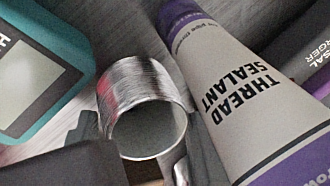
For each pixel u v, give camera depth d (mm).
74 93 194
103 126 206
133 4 208
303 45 237
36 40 166
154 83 205
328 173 117
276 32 264
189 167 208
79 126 203
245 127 139
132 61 223
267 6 245
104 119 206
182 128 224
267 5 245
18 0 166
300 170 122
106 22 210
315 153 123
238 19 244
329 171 118
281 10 252
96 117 220
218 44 167
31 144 250
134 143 234
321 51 236
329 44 234
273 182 125
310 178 119
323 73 244
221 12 235
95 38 214
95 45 217
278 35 267
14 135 196
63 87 187
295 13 259
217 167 177
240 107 144
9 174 59
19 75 172
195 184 192
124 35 220
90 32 210
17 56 166
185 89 269
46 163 59
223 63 158
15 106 183
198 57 168
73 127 254
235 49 163
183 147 316
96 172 59
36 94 183
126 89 201
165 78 218
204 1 224
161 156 313
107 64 229
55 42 171
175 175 323
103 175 60
